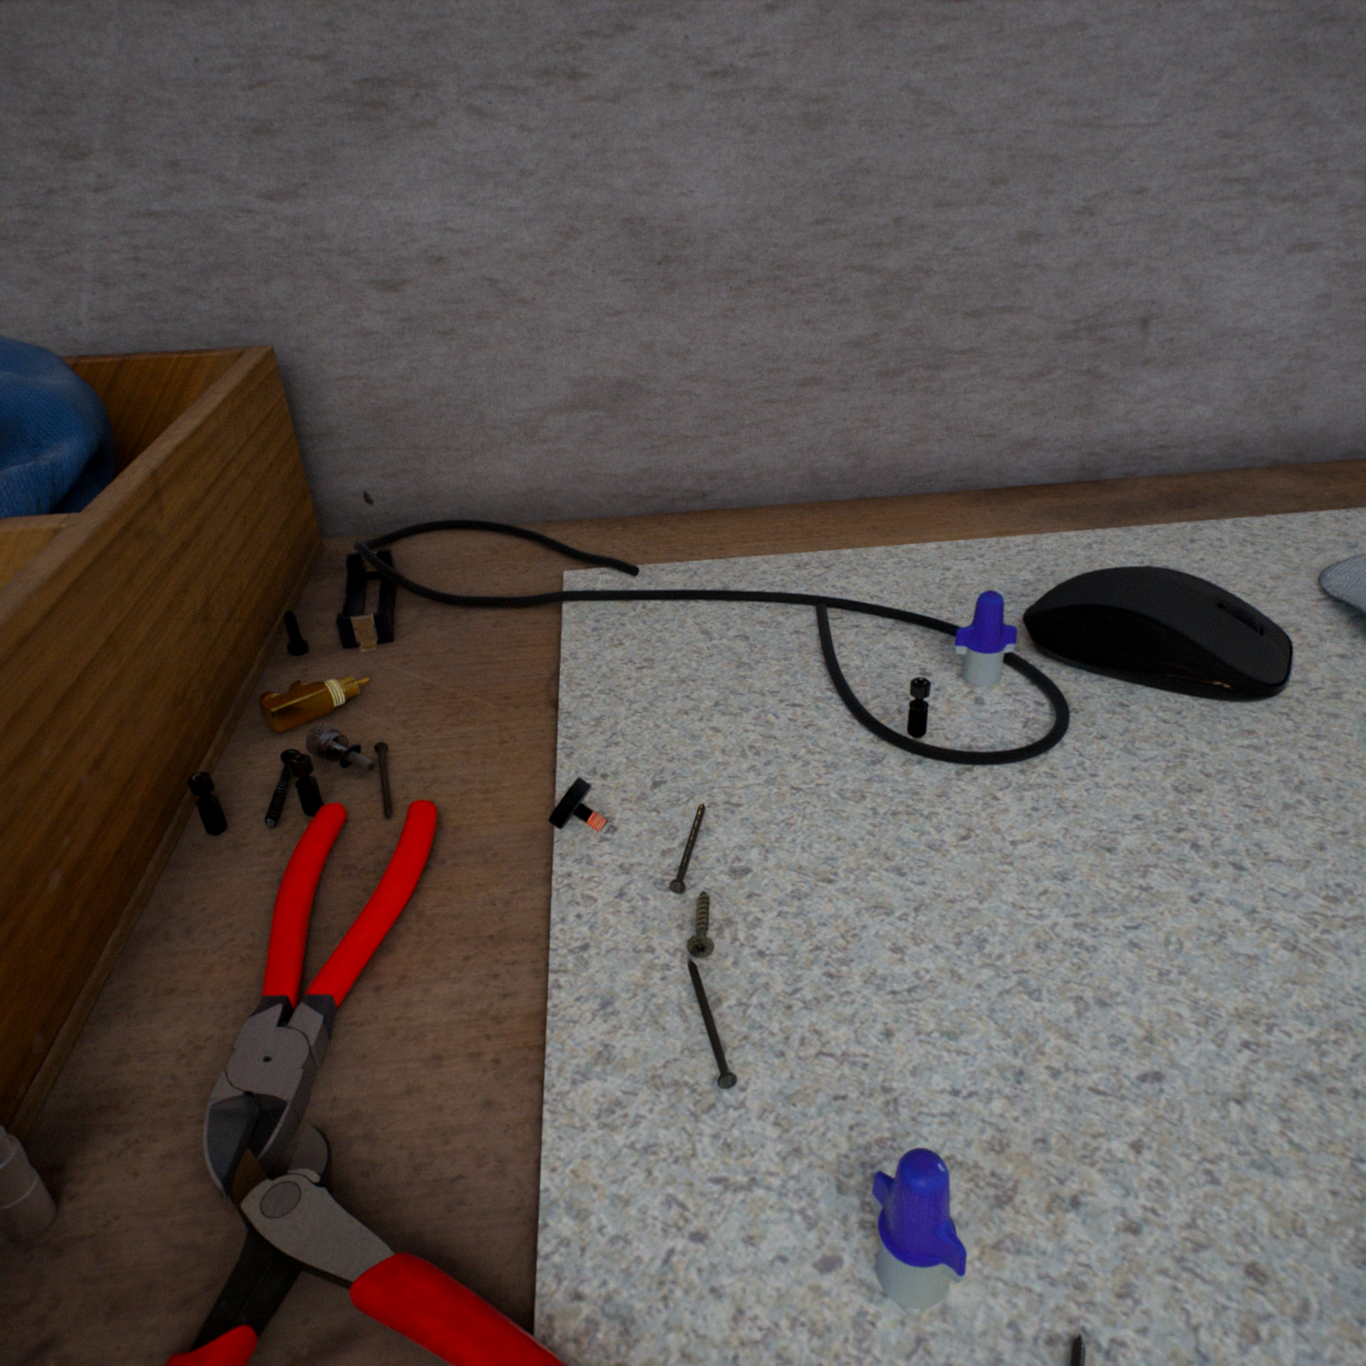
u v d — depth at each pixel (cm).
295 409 62.6
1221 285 63.1
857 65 55.8
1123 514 63.3
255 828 41.9
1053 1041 31.2
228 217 57.1
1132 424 67.1
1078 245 61.2
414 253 58.7
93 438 48.7
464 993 34.2
